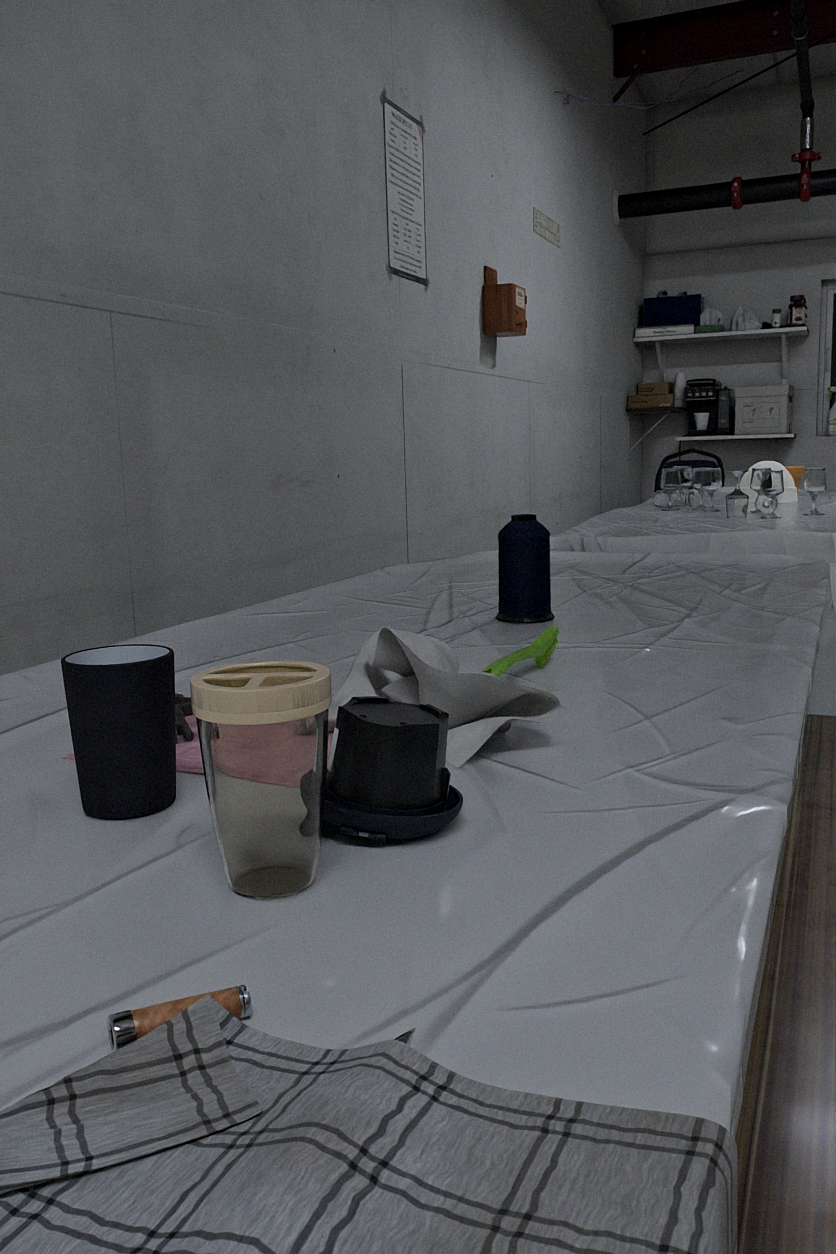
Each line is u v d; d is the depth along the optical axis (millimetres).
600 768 755
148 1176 340
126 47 1733
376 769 614
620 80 5188
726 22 4819
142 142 1781
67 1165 340
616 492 5478
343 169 2470
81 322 1658
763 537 2353
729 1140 344
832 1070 887
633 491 5903
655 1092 368
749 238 5752
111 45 1698
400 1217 314
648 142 5869
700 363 5896
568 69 4284
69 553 1653
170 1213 319
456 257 3182
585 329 4720
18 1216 324
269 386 2197
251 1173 326
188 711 934
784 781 671
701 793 676
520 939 496
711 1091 365
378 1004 444
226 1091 380
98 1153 347
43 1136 356
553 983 455
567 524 4555
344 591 1706
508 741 833
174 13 1849
